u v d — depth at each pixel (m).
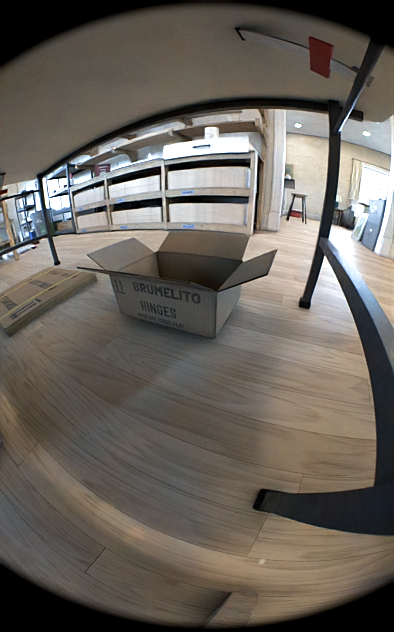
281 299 0.636
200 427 0.279
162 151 1.724
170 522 0.136
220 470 0.215
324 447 0.230
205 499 0.173
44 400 0.280
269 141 1.317
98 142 0.473
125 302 0.475
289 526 0.122
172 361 0.404
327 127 2.484
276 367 0.390
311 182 4.326
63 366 0.366
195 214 1.632
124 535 0.103
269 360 0.408
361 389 0.319
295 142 3.643
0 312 0.487
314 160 3.819
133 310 0.482
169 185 1.519
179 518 0.143
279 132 1.199
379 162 2.871
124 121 0.366
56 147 0.397
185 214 1.664
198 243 0.561
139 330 0.490
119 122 0.365
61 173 1.999
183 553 0.090
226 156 1.190
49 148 0.377
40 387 0.305
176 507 0.159
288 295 0.662
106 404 0.302
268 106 0.271
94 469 0.191
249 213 1.452
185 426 0.280
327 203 0.382
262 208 1.819
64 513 0.105
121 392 0.328
